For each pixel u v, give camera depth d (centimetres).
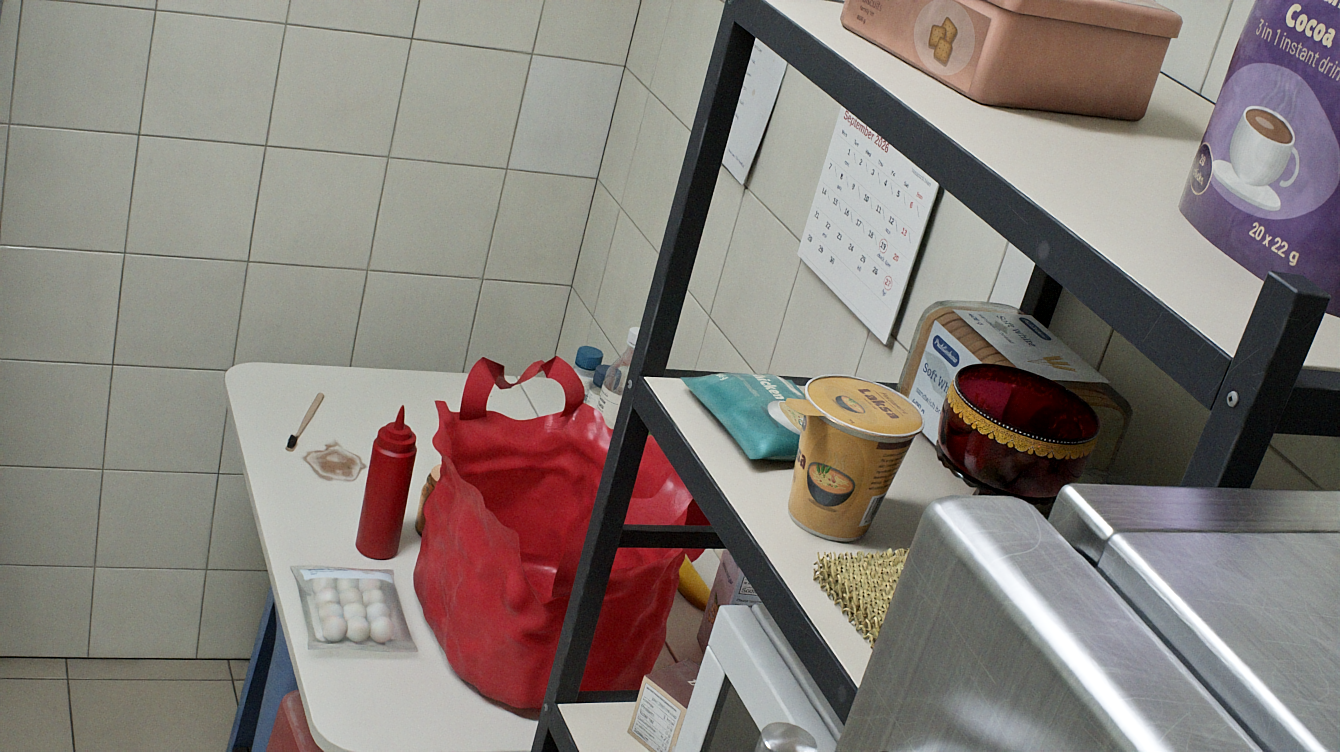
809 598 121.2
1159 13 119.0
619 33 265.4
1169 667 54.8
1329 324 90.4
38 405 261.8
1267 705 53.9
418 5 251.5
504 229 276.0
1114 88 120.8
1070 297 160.9
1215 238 98.3
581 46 264.3
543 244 280.0
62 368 260.2
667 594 188.2
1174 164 115.1
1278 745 53.3
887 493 139.3
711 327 234.8
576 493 210.3
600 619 181.7
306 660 186.0
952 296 180.0
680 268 144.0
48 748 265.5
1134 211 100.6
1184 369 83.5
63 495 271.5
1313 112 90.7
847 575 121.5
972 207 101.8
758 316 221.8
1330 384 81.7
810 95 211.1
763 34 128.7
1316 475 130.0
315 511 214.2
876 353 194.0
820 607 120.4
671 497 172.6
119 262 254.9
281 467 221.7
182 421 272.7
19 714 270.8
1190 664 57.6
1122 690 52.9
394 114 259.0
